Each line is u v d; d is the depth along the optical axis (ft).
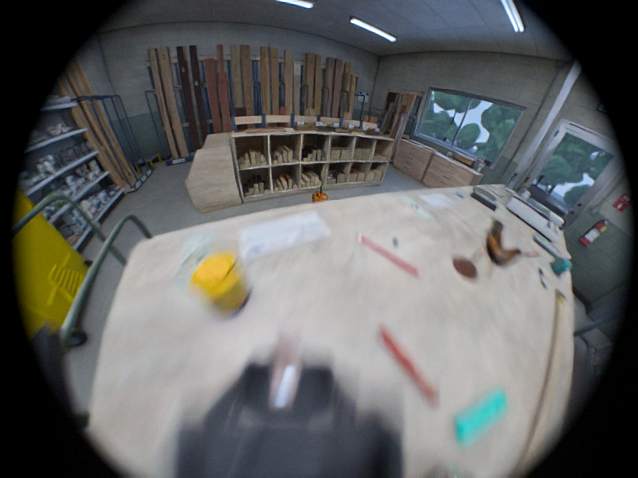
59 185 3.159
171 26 5.220
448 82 8.153
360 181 8.924
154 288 0.796
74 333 1.771
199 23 5.854
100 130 4.937
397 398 0.576
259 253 1.117
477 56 5.884
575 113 3.224
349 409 0.195
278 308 0.858
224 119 10.551
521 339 0.748
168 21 4.887
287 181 7.221
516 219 2.328
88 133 4.205
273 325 0.787
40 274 1.443
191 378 0.535
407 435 0.460
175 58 6.602
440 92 9.172
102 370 0.417
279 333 0.762
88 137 4.235
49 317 1.356
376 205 1.773
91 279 1.169
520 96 5.063
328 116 13.875
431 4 3.707
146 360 0.526
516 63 4.447
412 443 0.435
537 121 4.850
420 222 1.646
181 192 7.119
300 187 7.598
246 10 5.565
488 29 3.706
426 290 1.031
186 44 6.404
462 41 5.485
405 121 11.909
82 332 1.953
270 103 11.864
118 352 0.501
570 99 3.171
